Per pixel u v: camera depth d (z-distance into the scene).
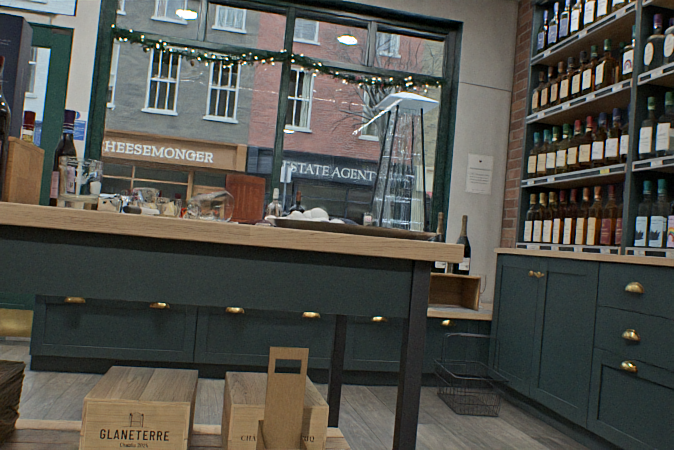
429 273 1.189
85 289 1.061
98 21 3.657
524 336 3.008
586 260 2.575
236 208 1.608
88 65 3.642
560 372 2.666
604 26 2.752
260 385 1.633
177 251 1.096
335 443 1.718
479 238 4.176
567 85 3.039
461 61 4.166
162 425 1.402
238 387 1.591
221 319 3.085
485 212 4.189
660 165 2.301
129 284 1.077
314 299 1.149
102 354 2.951
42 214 0.992
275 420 1.287
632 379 2.203
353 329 3.226
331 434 1.795
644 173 2.491
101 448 1.374
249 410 1.444
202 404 2.629
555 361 2.714
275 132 4.037
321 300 1.151
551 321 2.779
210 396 2.767
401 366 1.200
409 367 1.177
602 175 2.668
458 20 4.166
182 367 3.081
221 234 1.054
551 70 3.253
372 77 4.039
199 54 3.782
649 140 2.406
